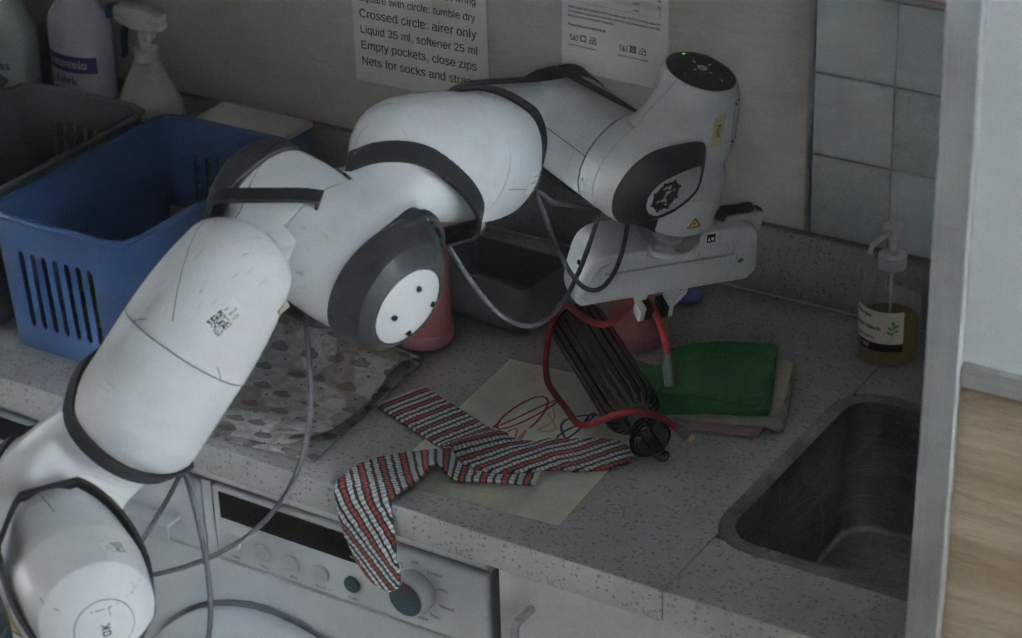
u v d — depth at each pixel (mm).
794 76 2576
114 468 1708
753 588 2141
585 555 2201
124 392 1677
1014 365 1639
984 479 1695
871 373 2520
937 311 1648
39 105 2917
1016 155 1568
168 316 1673
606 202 2042
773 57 2581
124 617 1647
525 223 2861
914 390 2481
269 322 1706
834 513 2497
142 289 1700
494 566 2251
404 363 2561
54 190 2650
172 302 1674
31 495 1710
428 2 2812
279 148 1791
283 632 2504
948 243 1619
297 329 2585
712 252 2234
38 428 1725
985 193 1594
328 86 2966
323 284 1723
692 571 2170
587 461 2352
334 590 2460
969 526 1720
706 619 2127
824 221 2626
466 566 2340
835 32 2514
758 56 2591
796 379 2511
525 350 2589
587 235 2192
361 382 2496
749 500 2282
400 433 2424
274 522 2466
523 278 2719
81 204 2696
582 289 2197
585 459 2356
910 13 2453
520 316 2611
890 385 2493
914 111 2501
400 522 2298
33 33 3099
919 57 2470
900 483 2489
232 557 2531
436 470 2352
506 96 1906
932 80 2473
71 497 1709
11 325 2677
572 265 2206
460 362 2566
